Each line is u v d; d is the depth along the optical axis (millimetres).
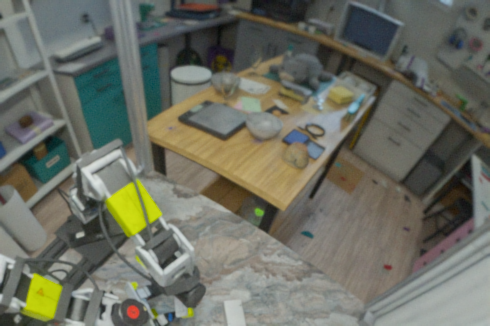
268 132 724
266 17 1407
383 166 1902
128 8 360
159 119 838
